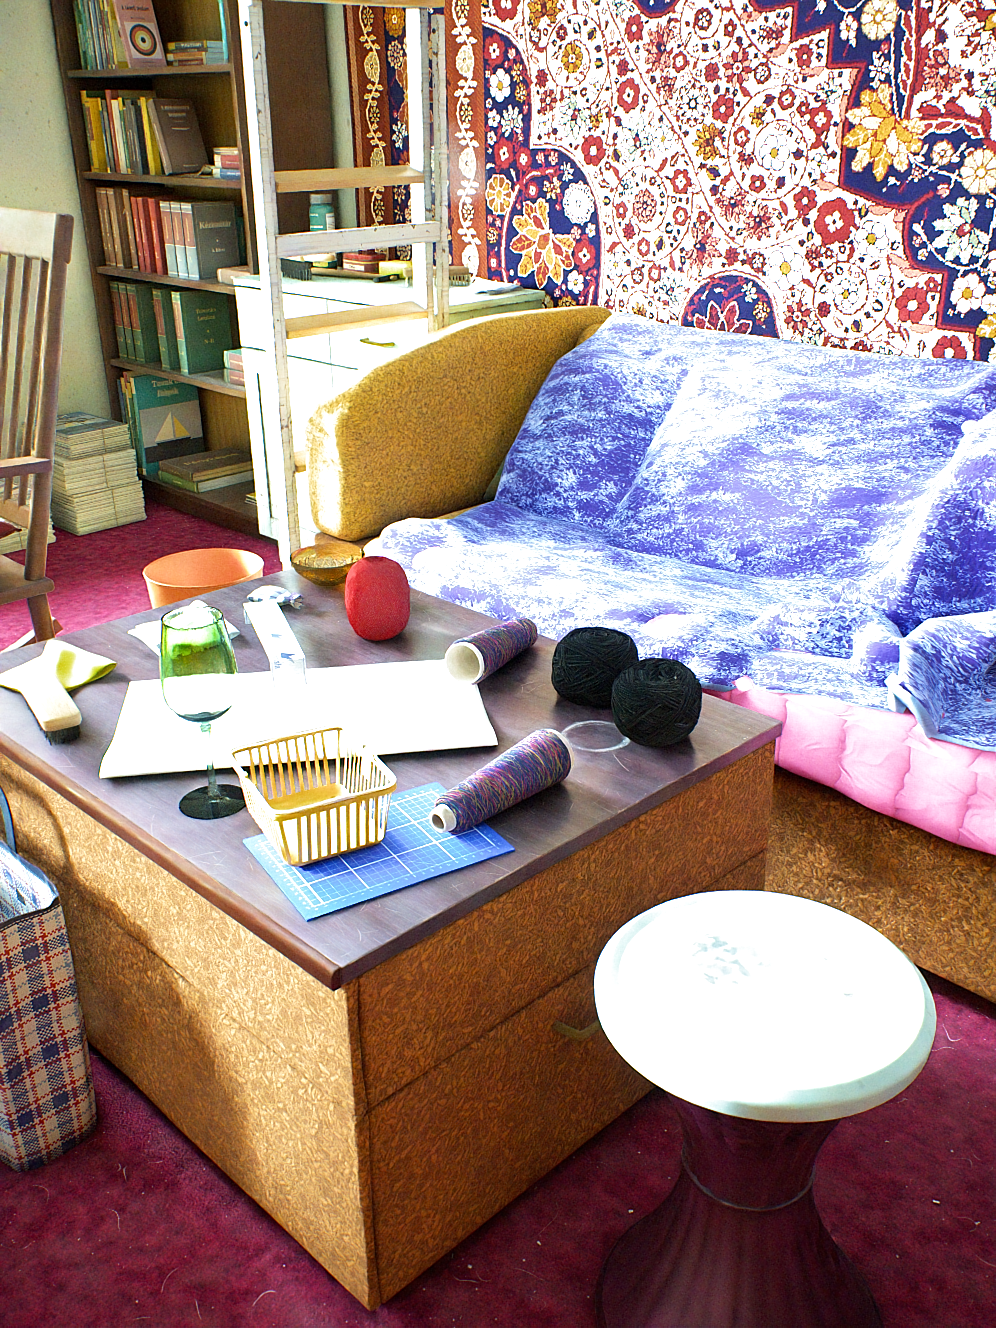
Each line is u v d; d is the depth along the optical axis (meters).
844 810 1.875
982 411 2.116
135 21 3.711
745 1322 1.259
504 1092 1.432
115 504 4.046
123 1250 1.487
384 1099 1.291
